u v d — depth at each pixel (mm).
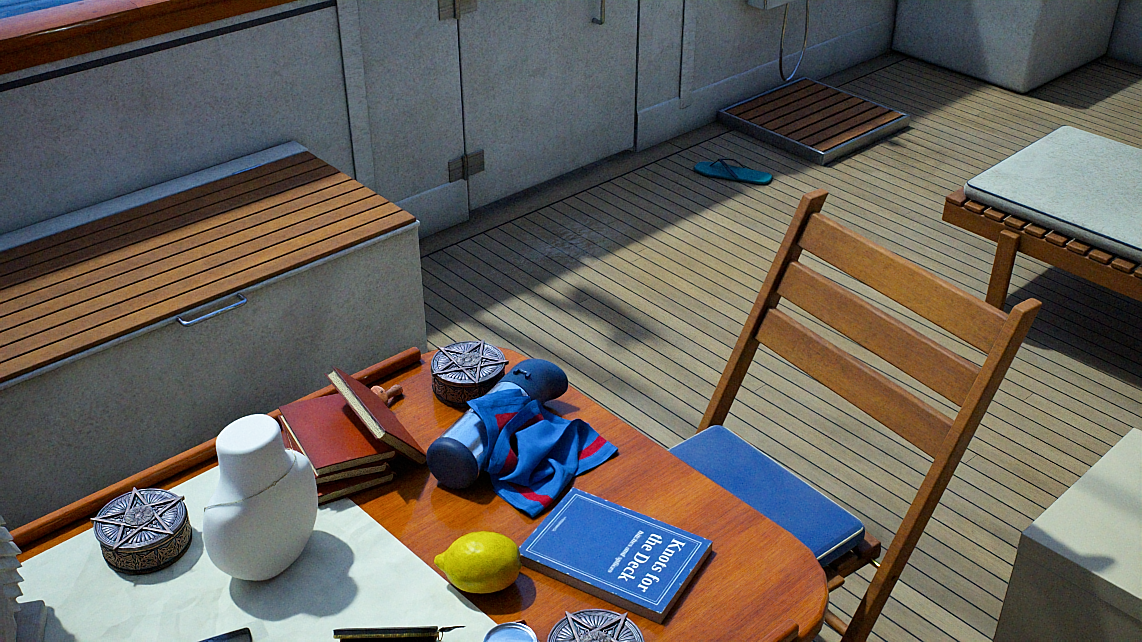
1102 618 1906
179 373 2619
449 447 1577
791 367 3127
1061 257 3052
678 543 1510
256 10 3002
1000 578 2508
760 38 4381
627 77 3999
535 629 1415
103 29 2755
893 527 2633
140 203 2932
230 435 1390
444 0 3370
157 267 2677
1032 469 2794
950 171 4062
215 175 3054
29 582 1474
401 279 2937
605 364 3136
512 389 1684
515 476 1599
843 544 1878
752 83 4449
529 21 3615
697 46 4169
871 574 2516
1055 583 1946
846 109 4388
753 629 1415
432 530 1552
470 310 3348
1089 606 1915
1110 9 4771
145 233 2804
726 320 3309
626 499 1601
